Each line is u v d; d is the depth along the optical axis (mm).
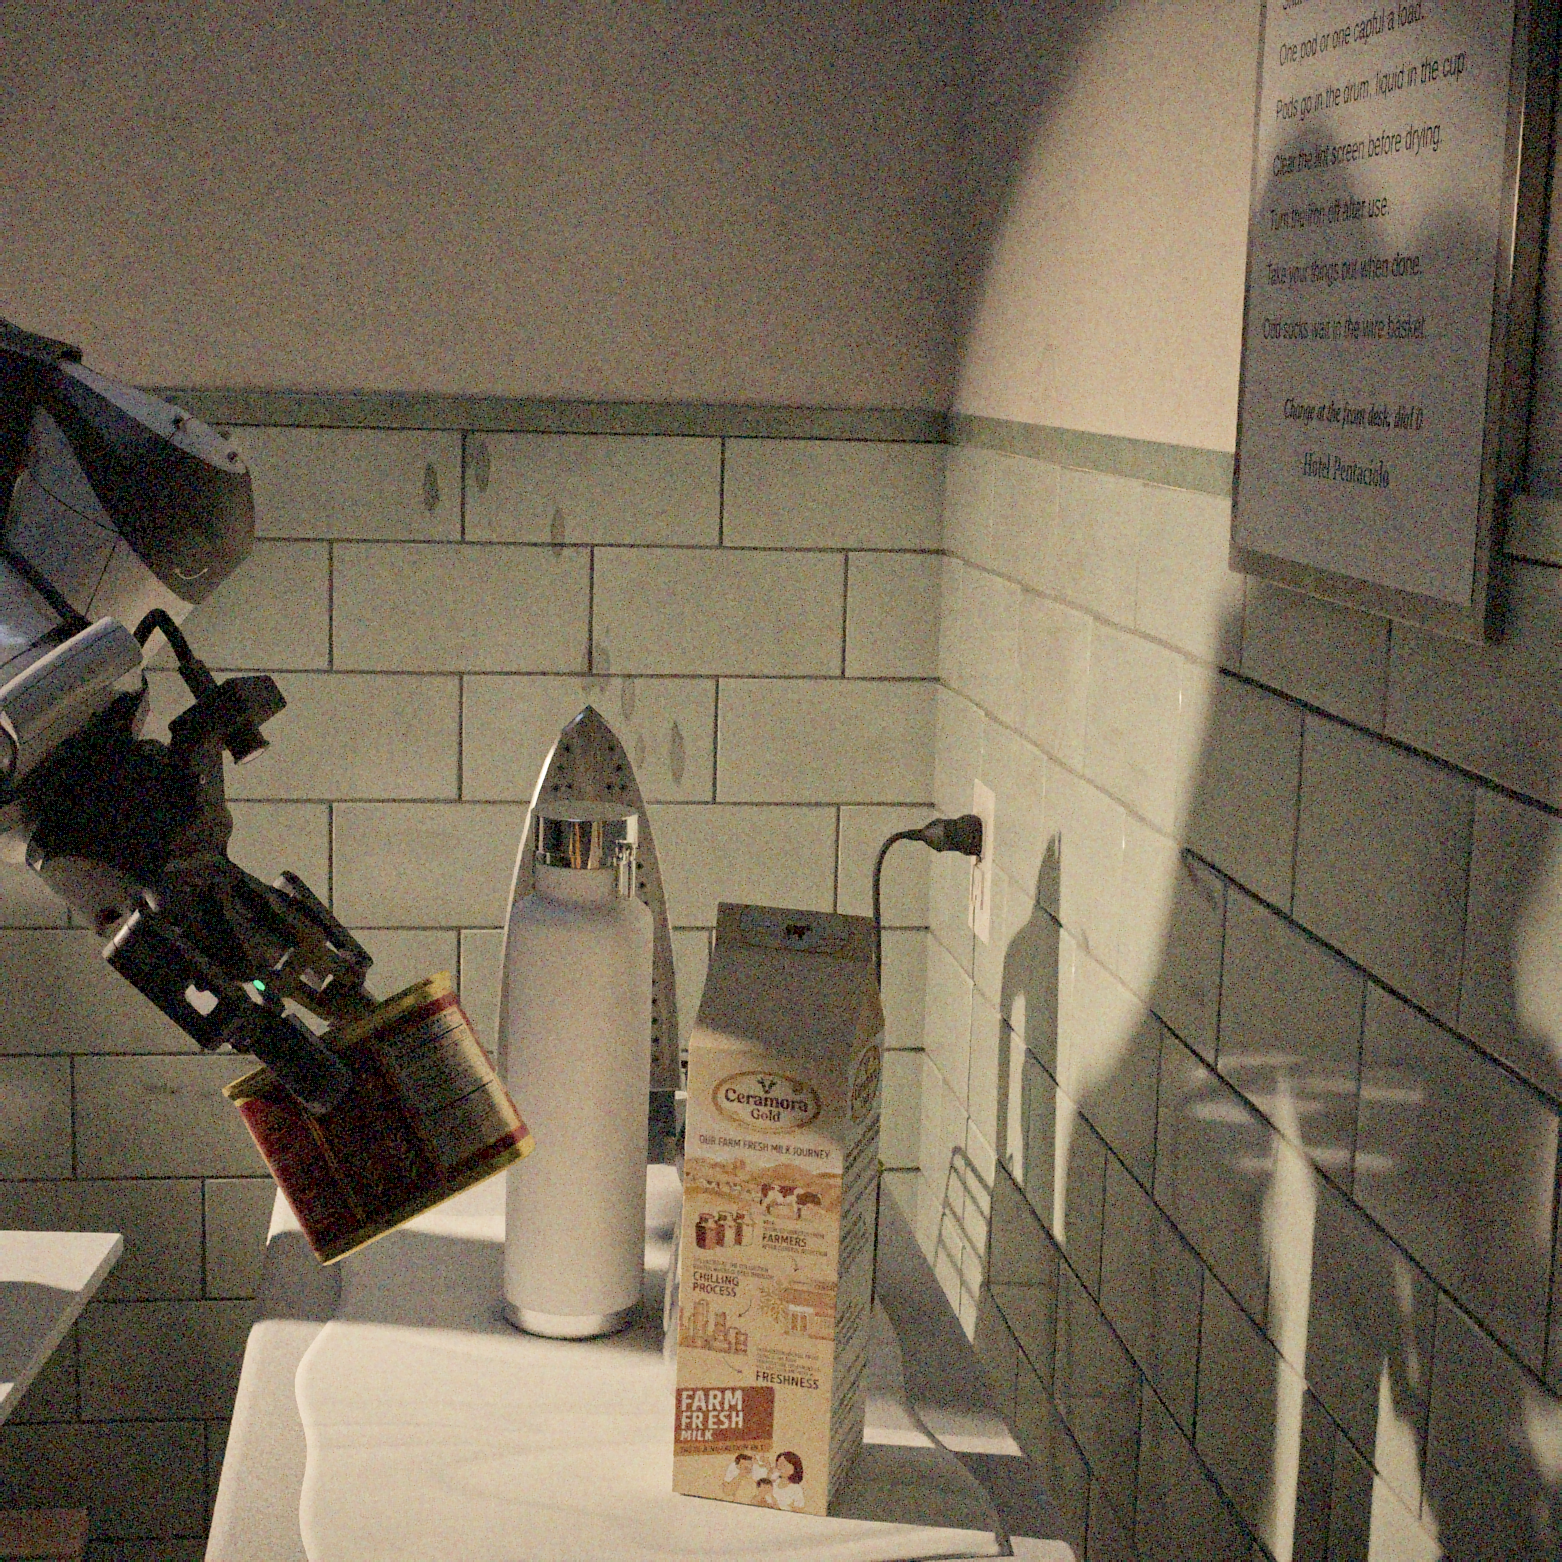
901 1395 1281
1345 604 1126
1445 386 1013
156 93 1939
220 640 2010
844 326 2034
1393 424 1068
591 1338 1343
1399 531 1061
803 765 2085
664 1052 1621
